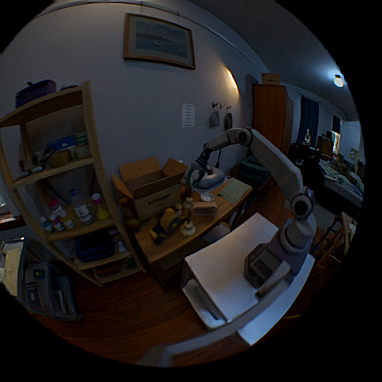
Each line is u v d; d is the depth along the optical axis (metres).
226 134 0.445
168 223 0.527
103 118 0.661
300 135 2.400
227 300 0.219
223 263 0.378
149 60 0.640
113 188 0.852
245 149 1.816
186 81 0.856
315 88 1.105
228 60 1.001
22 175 0.281
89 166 0.710
